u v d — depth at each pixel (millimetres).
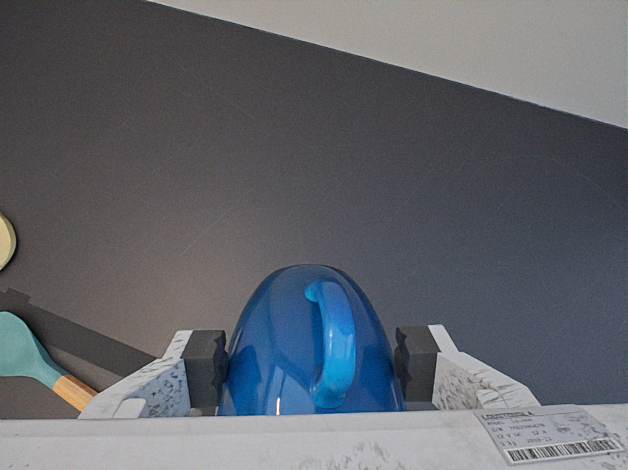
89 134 444
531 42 343
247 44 455
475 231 388
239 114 436
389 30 389
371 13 376
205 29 464
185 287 397
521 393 95
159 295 397
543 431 74
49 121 452
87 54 469
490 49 366
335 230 398
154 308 394
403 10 359
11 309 405
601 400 346
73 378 380
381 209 400
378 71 435
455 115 417
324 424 77
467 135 411
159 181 425
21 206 431
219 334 123
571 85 372
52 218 425
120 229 416
